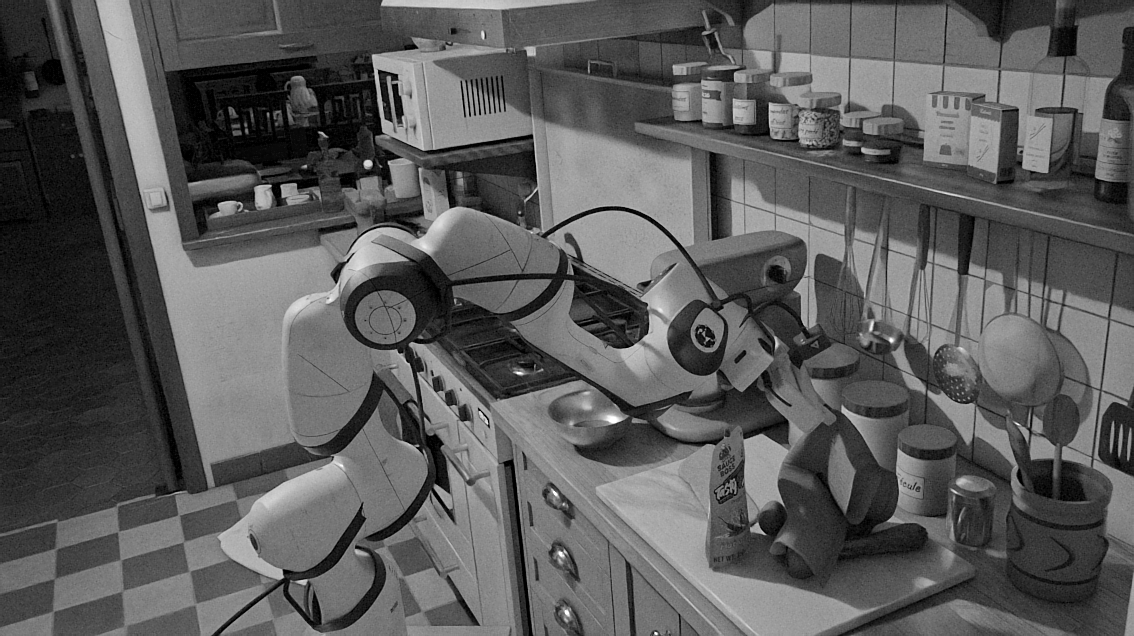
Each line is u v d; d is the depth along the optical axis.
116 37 3.154
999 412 1.628
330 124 7.245
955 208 1.294
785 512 1.489
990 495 1.455
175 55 3.219
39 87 8.427
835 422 1.395
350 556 1.289
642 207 2.512
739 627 1.335
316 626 1.329
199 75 8.521
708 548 1.445
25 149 8.192
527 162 3.022
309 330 1.165
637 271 2.614
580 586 1.937
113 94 3.182
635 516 1.590
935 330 1.722
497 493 2.221
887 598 1.347
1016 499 1.348
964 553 1.466
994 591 1.377
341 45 3.433
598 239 2.793
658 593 1.597
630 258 2.635
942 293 1.688
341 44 3.432
